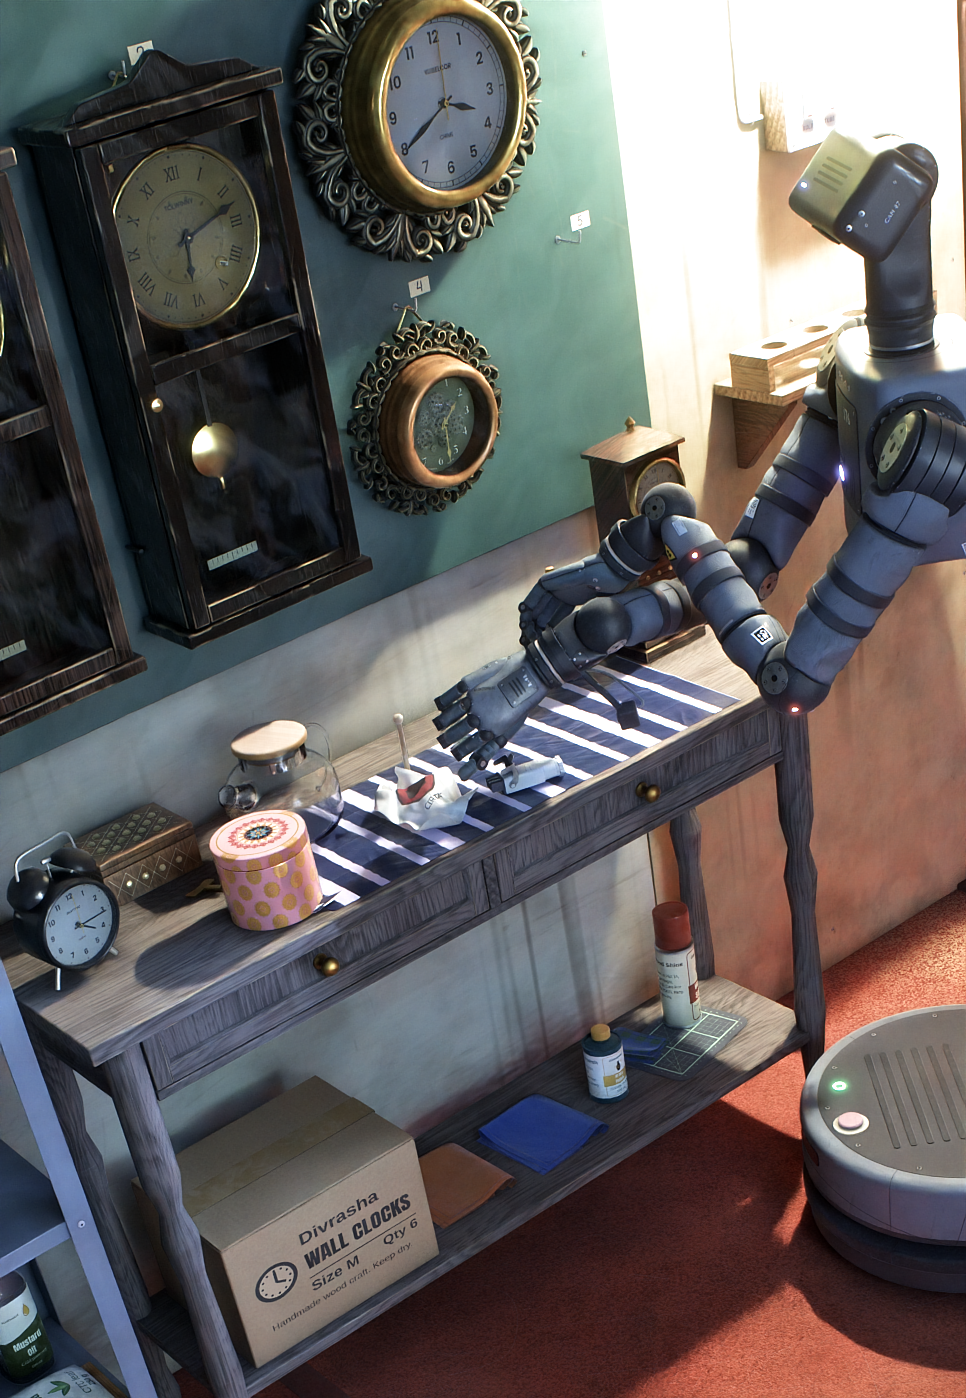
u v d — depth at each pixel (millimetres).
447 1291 2919
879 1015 3279
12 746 2289
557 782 2408
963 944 3402
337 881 2305
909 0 2630
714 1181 3013
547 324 2488
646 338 2608
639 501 2518
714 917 3175
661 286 2586
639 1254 2910
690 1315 2790
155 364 2077
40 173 2002
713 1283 2834
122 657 2209
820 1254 2843
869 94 2658
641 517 2232
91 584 2182
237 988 2198
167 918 2309
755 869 3187
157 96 1965
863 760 3237
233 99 2005
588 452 2516
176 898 2343
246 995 2274
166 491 2150
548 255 2445
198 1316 2425
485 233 2377
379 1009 2824
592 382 2570
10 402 2039
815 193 2011
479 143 2251
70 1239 2660
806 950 2841
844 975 3388
